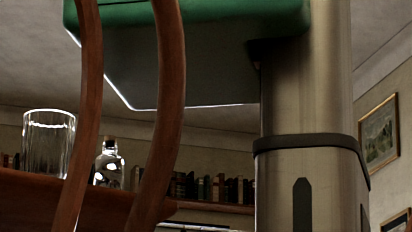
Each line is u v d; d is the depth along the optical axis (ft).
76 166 3.395
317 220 4.122
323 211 4.128
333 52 4.403
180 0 4.241
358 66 27.775
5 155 29.958
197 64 4.618
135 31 4.328
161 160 3.563
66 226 3.355
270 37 4.363
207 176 31.424
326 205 4.134
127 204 4.707
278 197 4.182
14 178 4.448
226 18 4.218
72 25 4.327
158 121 3.596
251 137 32.595
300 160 4.208
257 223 4.223
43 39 26.586
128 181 31.416
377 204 26.931
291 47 4.412
